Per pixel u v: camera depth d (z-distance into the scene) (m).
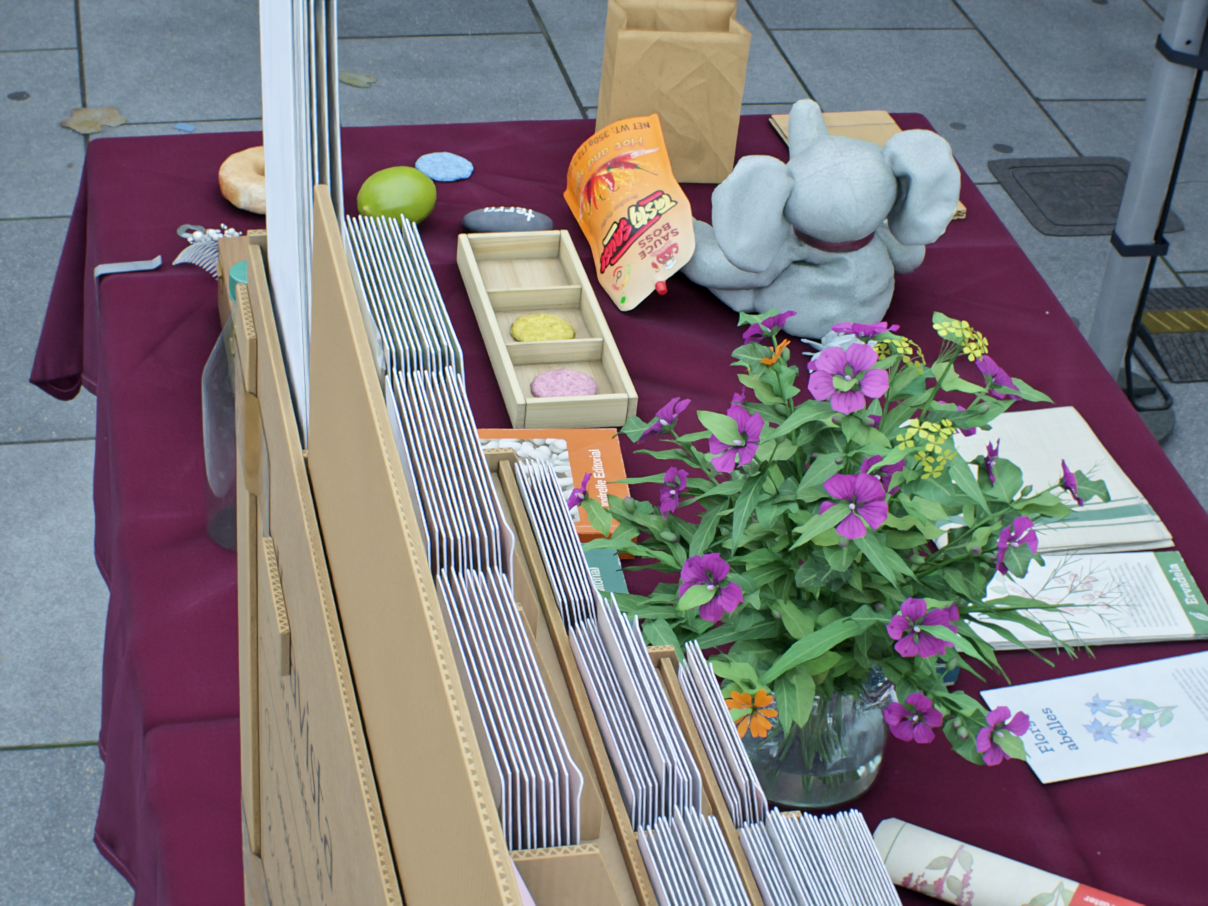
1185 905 1.498
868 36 4.268
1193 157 3.985
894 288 2.113
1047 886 1.453
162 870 1.469
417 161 2.228
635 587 1.730
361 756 0.651
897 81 4.121
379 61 4.021
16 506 2.918
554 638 0.876
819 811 1.549
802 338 2.031
